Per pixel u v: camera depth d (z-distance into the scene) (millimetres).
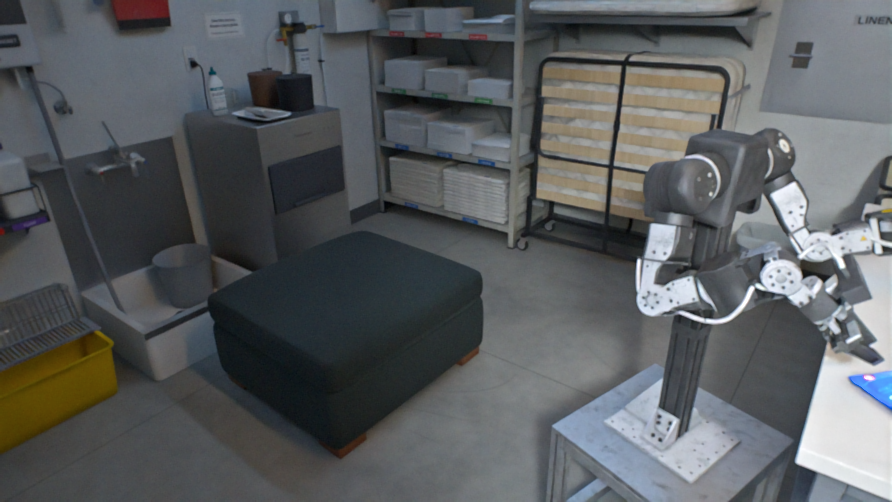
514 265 3391
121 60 2591
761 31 2781
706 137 1130
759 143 1098
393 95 4063
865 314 1143
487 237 3772
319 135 2776
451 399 2313
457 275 2332
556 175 3311
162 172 2865
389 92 4023
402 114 3792
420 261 2387
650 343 2635
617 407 1554
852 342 868
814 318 920
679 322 1325
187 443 2125
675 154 2849
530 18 2956
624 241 3606
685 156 1161
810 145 2822
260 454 2066
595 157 3094
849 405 904
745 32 2656
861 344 864
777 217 1236
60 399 2203
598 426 1489
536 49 3528
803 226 1209
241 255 2961
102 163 2631
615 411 1539
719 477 1329
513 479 1934
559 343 2652
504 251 3570
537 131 3239
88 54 2480
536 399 2301
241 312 2142
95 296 2651
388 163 4199
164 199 2907
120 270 2819
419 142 3788
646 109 2854
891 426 860
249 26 3049
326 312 2038
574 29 3270
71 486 1954
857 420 873
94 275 2726
